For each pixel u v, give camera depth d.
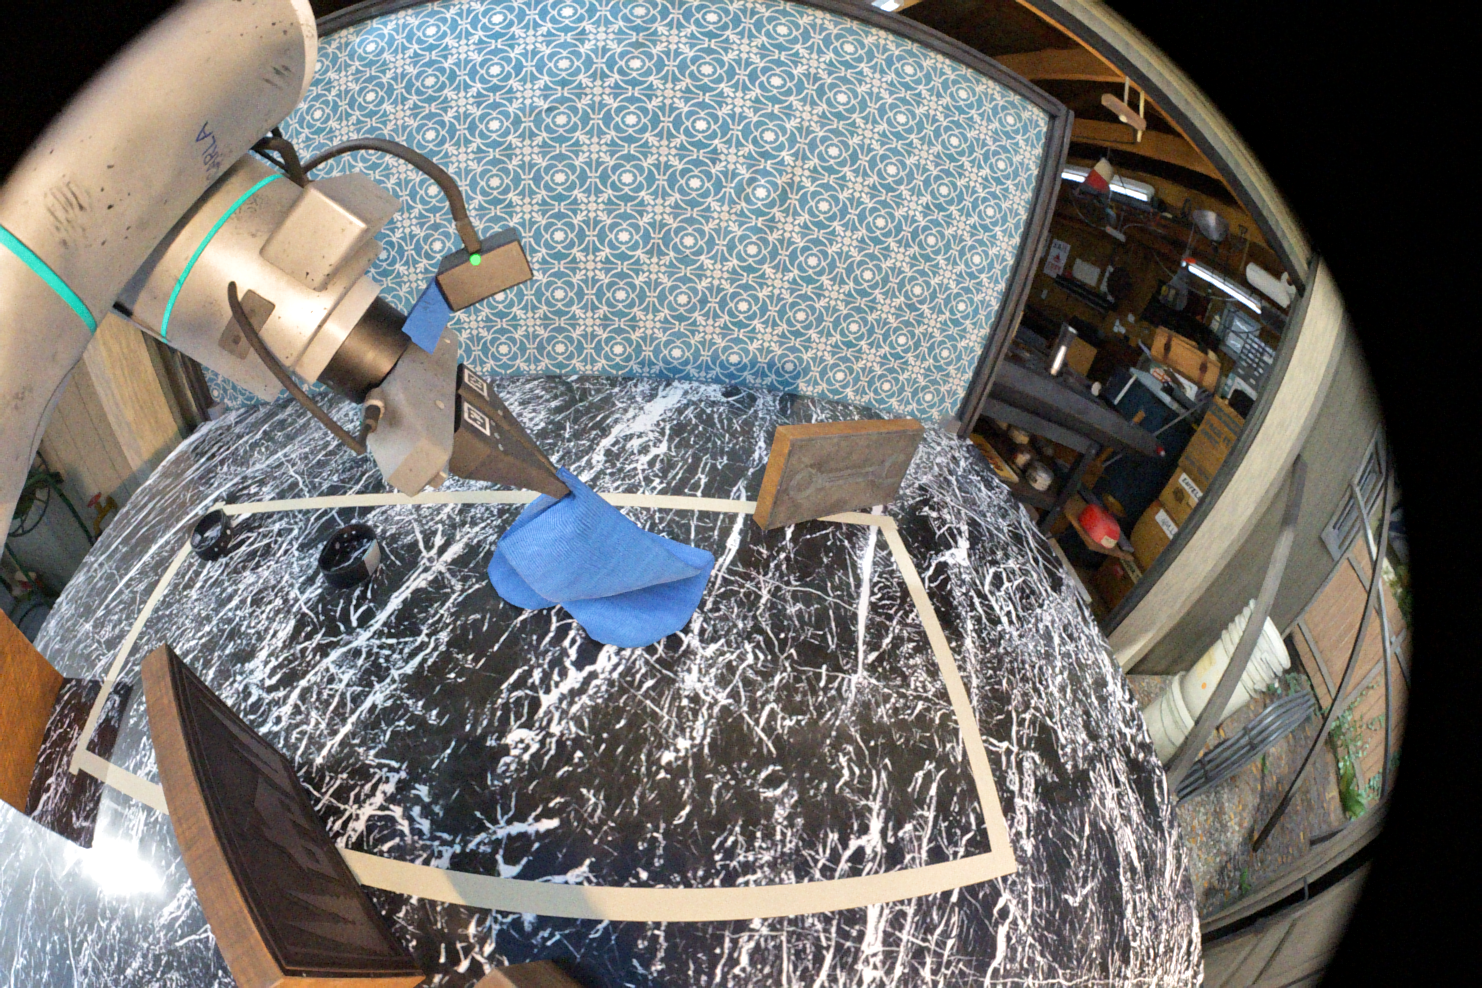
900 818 0.299
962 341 0.602
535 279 0.578
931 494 0.569
